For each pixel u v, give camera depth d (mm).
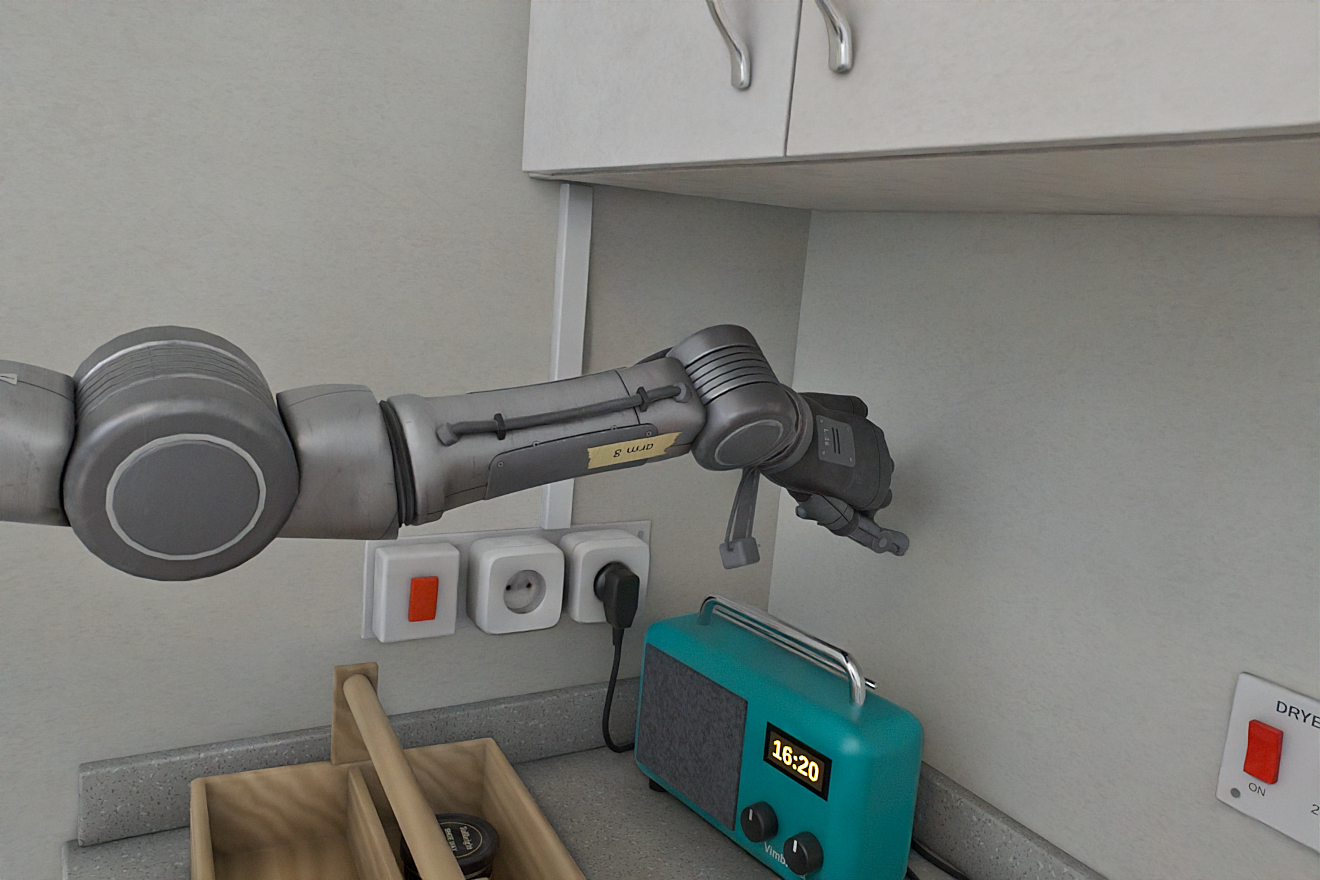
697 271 980
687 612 1054
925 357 902
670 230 957
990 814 828
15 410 467
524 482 617
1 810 773
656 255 955
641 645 1033
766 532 1085
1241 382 666
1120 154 407
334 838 811
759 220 1004
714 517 1047
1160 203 613
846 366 991
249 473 504
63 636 770
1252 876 667
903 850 778
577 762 977
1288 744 634
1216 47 343
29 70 693
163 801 809
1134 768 736
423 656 917
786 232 1022
